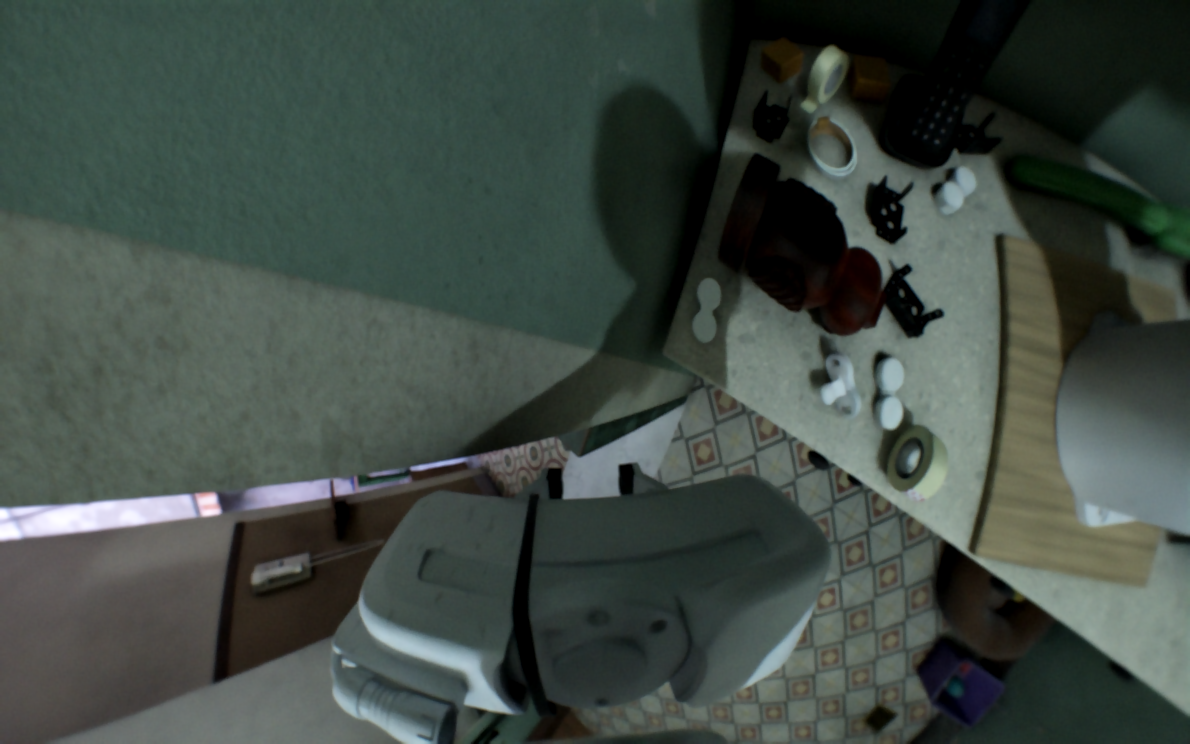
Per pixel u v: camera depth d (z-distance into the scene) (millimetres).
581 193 118
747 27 196
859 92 127
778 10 151
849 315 124
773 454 743
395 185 52
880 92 110
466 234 79
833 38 133
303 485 1590
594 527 92
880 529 458
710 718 668
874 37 97
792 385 192
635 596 51
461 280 84
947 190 79
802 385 187
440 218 68
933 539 319
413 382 81
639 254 193
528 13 55
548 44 67
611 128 114
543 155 91
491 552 77
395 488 1065
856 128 141
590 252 142
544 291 124
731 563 67
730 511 89
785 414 195
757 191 140
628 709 903
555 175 100
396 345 71
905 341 123
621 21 84
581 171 112
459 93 54
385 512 909
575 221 123
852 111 141
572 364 172
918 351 114
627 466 156
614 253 163
